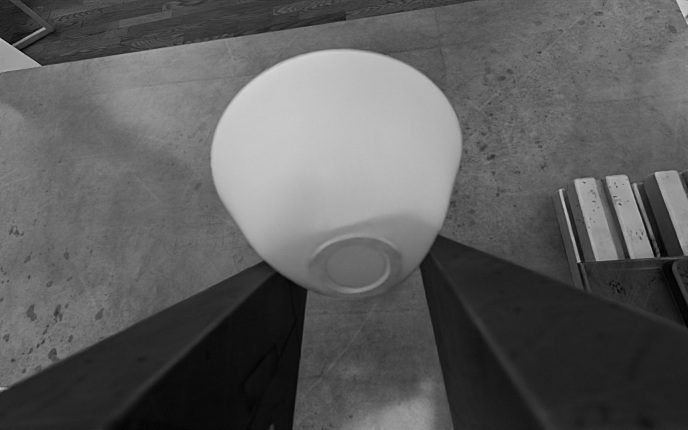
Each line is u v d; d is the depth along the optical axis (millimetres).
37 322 320
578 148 300
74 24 1663
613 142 297
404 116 61
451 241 92
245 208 65
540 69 330
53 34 1661
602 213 242
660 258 222
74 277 330
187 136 364
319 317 285
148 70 403
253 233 67
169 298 309
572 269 265
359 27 378
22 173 380
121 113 388
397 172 58
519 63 335
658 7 333
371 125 58
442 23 364
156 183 351
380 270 71
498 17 356
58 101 408
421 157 62
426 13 371
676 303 212
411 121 62
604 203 250
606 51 326
